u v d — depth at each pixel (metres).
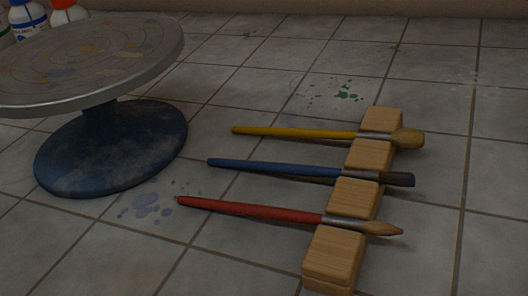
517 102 0.496
